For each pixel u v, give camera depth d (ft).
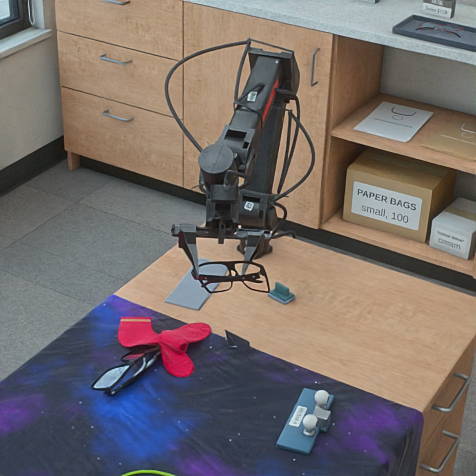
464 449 9.003
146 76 11.893
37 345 10.130
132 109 12.225
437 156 10.520
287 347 6.122
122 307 6.429
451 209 11.264
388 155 11.625
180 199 12.725
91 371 5.880
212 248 7.058
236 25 10.941
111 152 12.712
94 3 11.821
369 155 11.609
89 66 12.281
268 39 10.810
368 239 11.346
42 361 5.941
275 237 7.154
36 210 12.406
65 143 13.061
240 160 6.039
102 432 5.445
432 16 10.605
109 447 5.349
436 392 5.823
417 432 5.619
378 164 11.427
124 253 11.622
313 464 5.274
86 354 6.013
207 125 11.737
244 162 5.984
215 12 11.008
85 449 5.332
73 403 5.639
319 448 5.377
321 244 11.891
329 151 11.119
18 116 12.571
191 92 11.649
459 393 6.159
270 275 6.786
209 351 6.062
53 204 12.541
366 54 11.233
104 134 12.640
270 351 6.084
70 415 5.554
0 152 12.474
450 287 11.188
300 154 11.241
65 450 5.322
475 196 11.861
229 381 5.830
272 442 5.410
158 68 11.749
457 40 9.958
